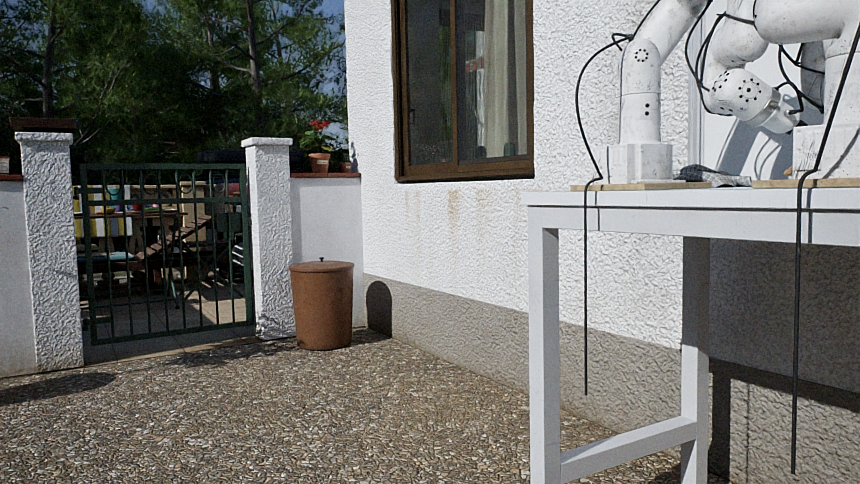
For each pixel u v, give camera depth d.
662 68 1.930
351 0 3.884
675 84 1.893
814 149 0.874
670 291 1.955
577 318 2.319
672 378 1.958
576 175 2.283
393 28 3.450
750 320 1.731
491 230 2.757
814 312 1.581
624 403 2.136
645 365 2.048
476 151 3.127
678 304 1.933
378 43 3.600
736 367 1.767
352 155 4.014
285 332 3.717
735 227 0.965
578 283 2.306
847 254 1.505
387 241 3.653
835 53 0.882
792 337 1.633
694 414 1.674
